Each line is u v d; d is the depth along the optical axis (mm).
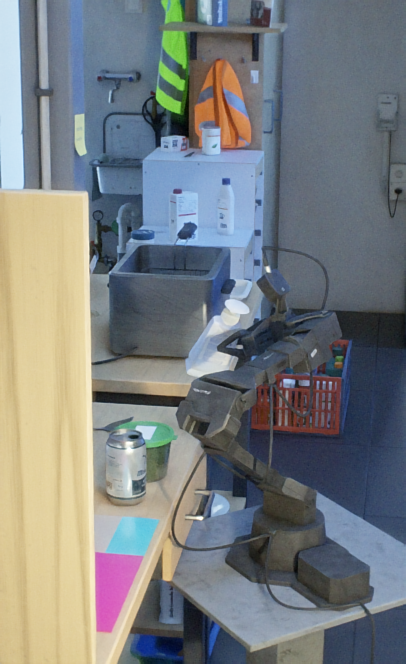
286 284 2284
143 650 3306
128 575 1899
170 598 2947
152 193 5133
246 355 2257
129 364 2830
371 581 2216
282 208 6386
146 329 2834
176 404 2769
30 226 1453
